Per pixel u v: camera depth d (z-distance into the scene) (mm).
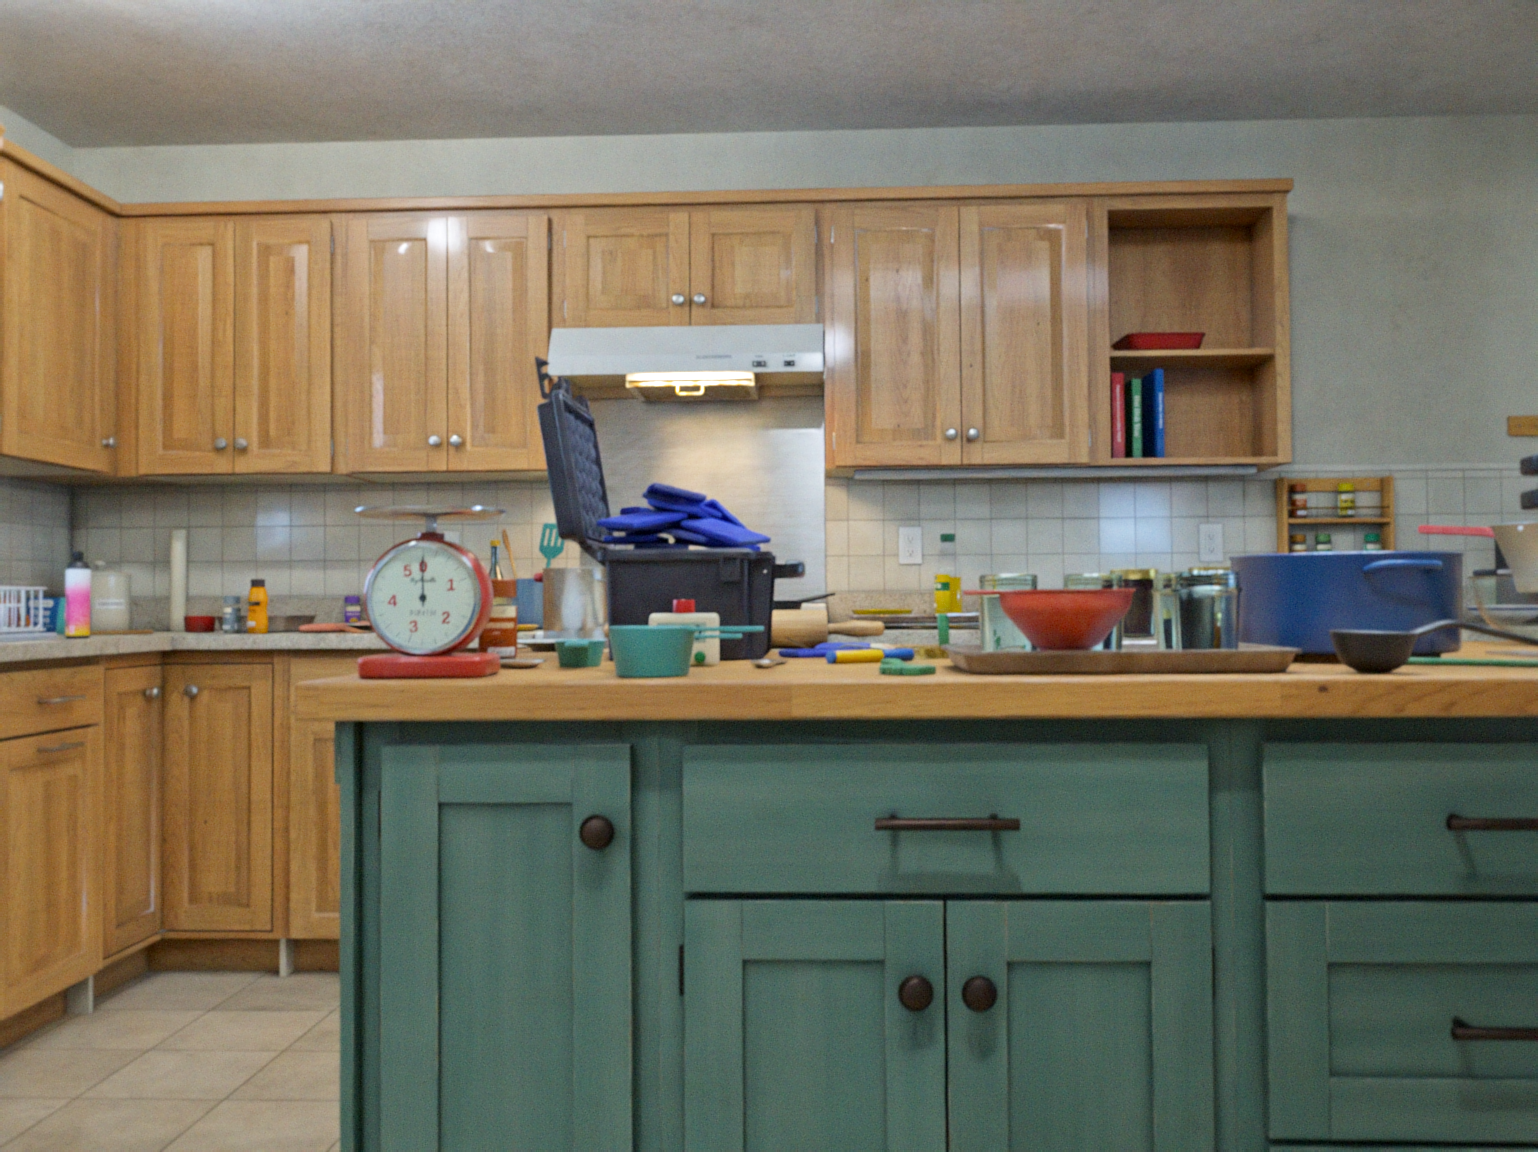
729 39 3590
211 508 4340
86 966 3311
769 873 1357
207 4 3359
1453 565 1586
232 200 4372
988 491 4226
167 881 3728
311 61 3715
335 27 3498
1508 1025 1328
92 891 3340
